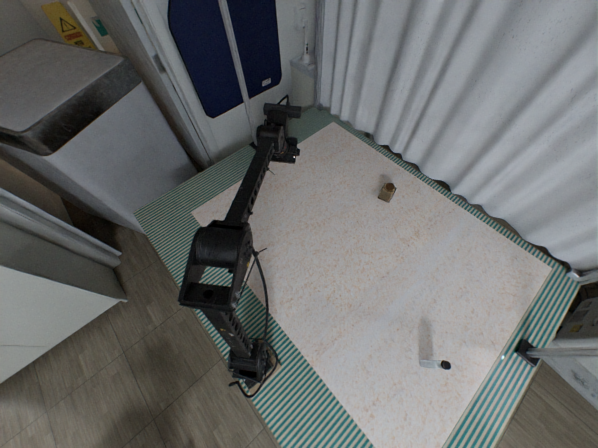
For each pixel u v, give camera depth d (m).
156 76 1.348
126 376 1.418
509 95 0.761
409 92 1.002
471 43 0.743
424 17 0.789
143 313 1.595
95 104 1.225
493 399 0.718
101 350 1.488
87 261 1.528
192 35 1.115
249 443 1.261
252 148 1.263
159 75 1.277
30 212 1.228
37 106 1.103
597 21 0.550
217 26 1.161
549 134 0.732
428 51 0.852
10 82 1.205
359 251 0.959
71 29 2.949
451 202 1.073
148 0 0.967
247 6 1.194
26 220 1.184
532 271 0.910
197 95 1.311
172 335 1.526
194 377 1.411
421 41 0.848
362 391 0.729
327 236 0.995
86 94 1.175
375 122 1.238
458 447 0.665
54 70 1.257
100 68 1.262
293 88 1.684
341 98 1.295
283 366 0.766
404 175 1.155
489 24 0.692
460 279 0.898
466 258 0.939
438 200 1.079
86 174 1.283
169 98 1.440
